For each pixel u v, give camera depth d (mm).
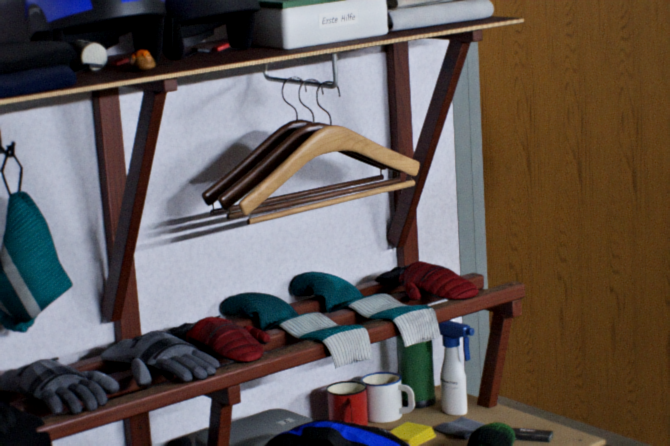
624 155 4358
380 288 3246
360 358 2895
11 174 2774
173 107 2963
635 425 4524
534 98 4593
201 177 3026
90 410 2570
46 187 2821
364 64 3237
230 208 2901
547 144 4587
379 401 3233
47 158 2814
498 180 4782
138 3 2534
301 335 2928
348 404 3187
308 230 3208
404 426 3165
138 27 2703
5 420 2485
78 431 2574
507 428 3023
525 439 3102
